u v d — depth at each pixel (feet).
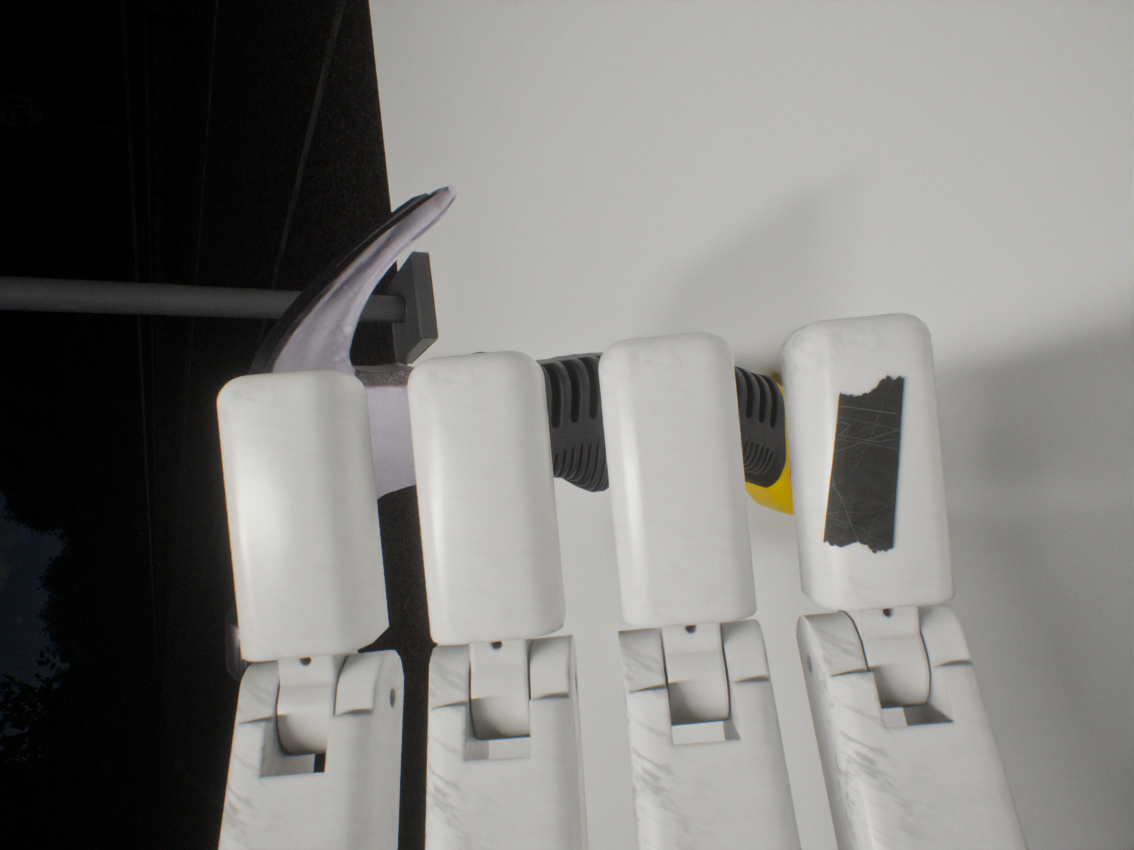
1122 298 0.463
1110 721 0.477
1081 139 0.480
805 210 0.680
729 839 0.213
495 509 0.236
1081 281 0.483
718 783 0.220
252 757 0.232
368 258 0.446
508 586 0.237
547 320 1.122
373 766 0.235
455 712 0.234
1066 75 0.486
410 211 0.459
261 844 0.221
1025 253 0.513
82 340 131.198
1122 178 0.460
